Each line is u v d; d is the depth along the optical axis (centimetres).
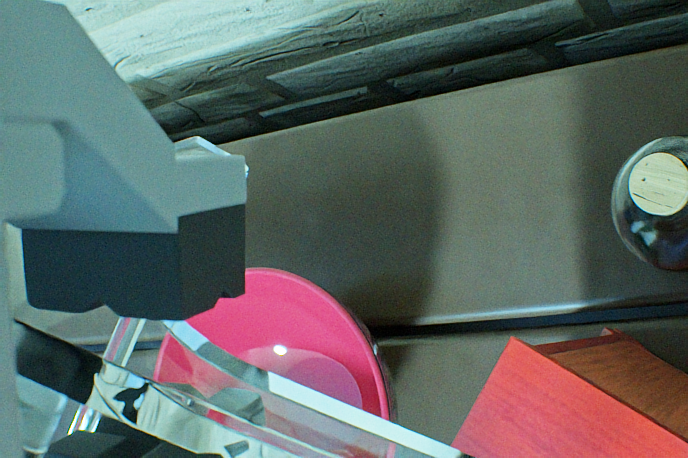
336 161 35.4
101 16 39.7
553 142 30.2
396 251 33.4
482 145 31.8
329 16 41.6
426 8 41.3
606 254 28.8
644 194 18.7
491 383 18.0
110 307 7.1
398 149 33.8
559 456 17.0
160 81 49.9
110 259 7.0
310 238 35.7
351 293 34.4
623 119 28.8
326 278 35.1
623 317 29.1
